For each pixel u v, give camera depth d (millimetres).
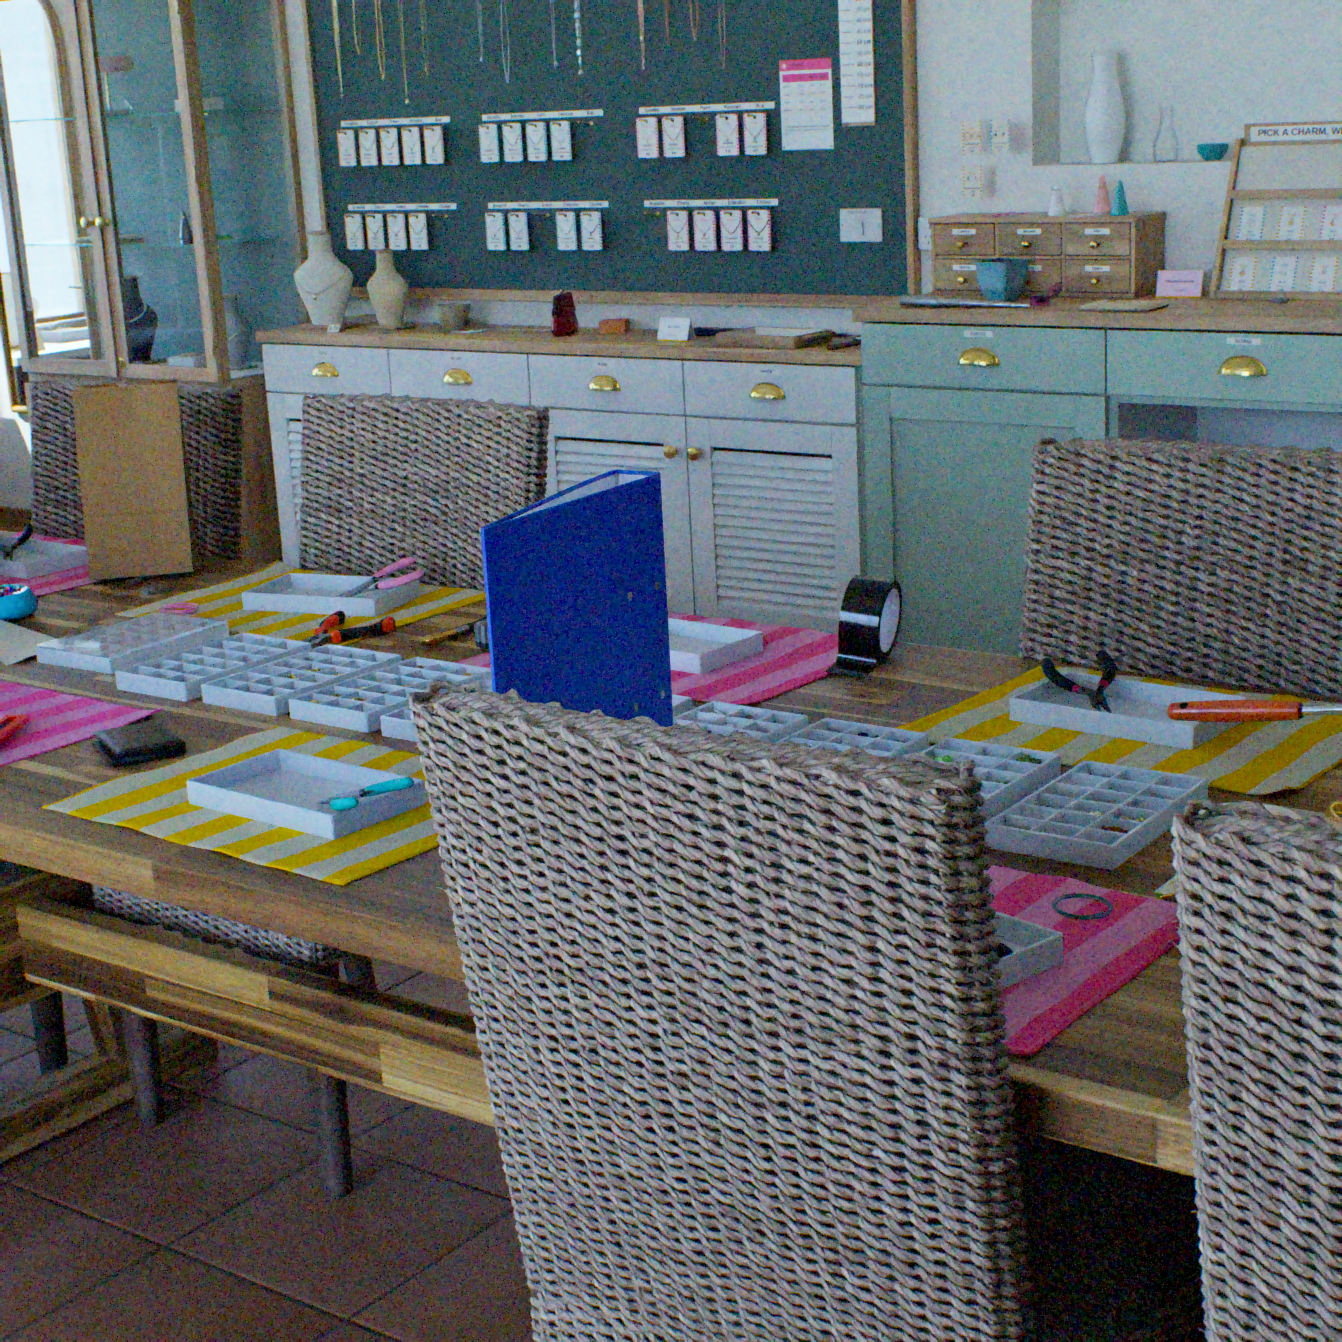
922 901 1391
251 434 6392
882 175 5245
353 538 3256
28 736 2457
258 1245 2823
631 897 1531
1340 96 4578
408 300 6294
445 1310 2648
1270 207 4650
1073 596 2552
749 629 2765
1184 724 2194
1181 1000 1615
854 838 1404
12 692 2648
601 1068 1626
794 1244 1577
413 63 6040
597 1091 1635
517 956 1639
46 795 2245
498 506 3068
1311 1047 1252
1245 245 4654
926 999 1418
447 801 1623
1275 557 2414
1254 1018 1272
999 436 4751
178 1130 3152
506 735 1539
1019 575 4804
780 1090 1522
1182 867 1269
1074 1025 1582
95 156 6353
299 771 2258
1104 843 1881
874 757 1420
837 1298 1584
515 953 1636
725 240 5526
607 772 1491
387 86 6116
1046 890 1835
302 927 1922
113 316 6474
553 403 5650
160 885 2031
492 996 1684
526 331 5891
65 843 2105
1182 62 4907
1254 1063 1289
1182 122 4940
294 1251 2803
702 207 5579
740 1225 1605
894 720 2350
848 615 2554
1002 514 4793
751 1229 1595
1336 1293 1306
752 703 2430
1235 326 4365
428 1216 2873
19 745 2424
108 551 3227
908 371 4840
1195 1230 1842
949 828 1370
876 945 1426
